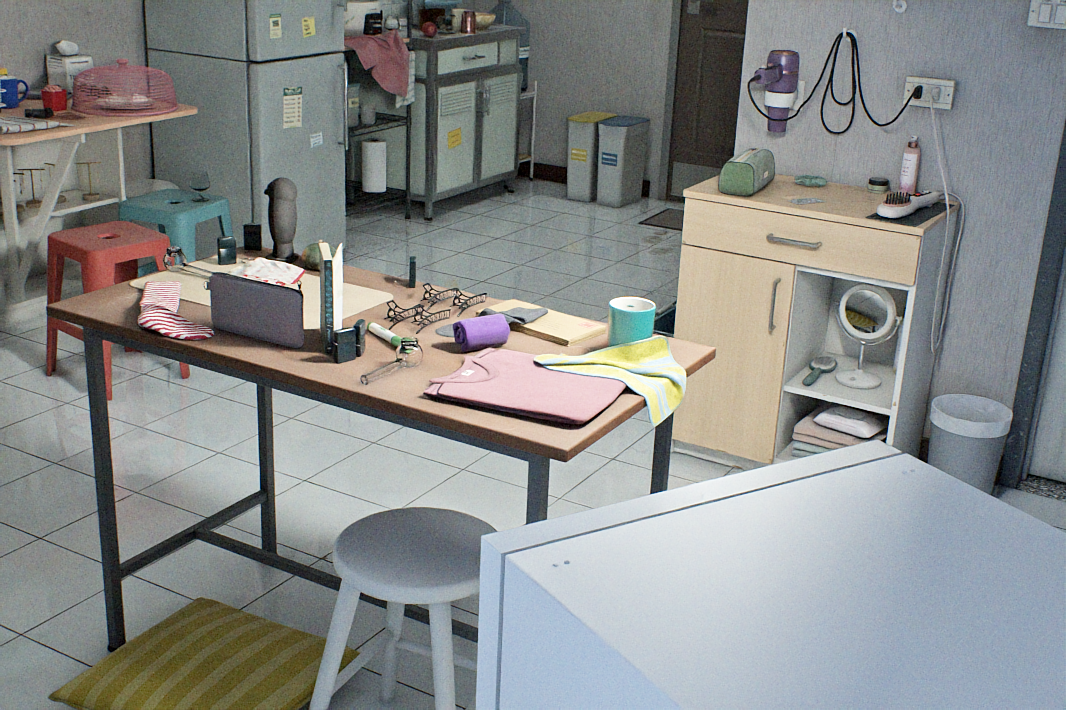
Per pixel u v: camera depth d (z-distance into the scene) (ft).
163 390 13.032
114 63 16.073
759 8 11.662
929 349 11.408
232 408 12.671
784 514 4.883
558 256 18.239
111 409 12.529
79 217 15.991
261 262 8.615
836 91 11.513
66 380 13.178
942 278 11.252
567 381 6.929
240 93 15.730
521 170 22.996
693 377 11.650
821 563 4.539
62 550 9.941
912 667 3.952
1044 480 11.823
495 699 4.737
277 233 8.814
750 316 11.197
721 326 11.366
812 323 11.640
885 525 4.832
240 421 12.382
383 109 19.722
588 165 21.127
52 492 10.842
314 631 9.025
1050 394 11.578
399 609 7.829
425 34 19.094
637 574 4.416
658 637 4.052
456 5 20.630
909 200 10.499
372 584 6.798
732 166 10.943
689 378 11.673
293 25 15.835
